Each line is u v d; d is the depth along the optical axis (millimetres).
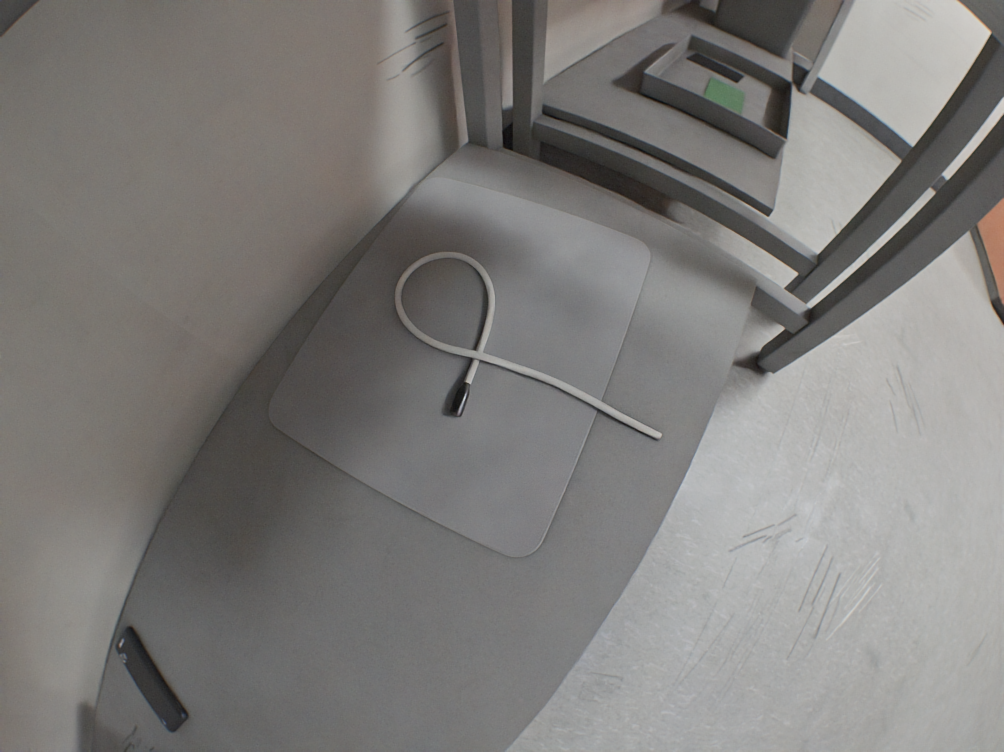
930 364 572
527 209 453
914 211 784
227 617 283
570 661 281
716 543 476
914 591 397
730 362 382
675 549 476
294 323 404
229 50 182
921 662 327
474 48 354
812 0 513
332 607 297
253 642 276
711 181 507
